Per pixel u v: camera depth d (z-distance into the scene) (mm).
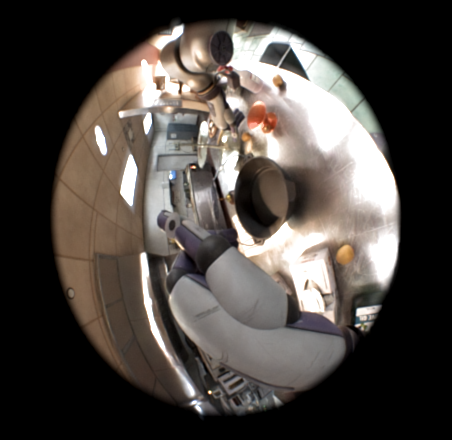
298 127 235
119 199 1300
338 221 184
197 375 902
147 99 1181
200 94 138
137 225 2072
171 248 2625
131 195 1836
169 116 3537
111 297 606
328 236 216
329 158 178
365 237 108
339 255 162
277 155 348
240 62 308
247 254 652
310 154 230
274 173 375
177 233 62
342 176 156
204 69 66
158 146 3618
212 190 276
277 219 399
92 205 607
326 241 223
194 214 2600
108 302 523
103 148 695
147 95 1257
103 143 667
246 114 436
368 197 96
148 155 3220
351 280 132
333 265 196
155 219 2690
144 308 934
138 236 2037
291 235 350
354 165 117
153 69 1337
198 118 4256
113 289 698
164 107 1240
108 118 598
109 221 964
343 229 171
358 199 123
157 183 3079
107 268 712
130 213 1743
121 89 574
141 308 913
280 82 195
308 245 284
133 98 1052
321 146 189
